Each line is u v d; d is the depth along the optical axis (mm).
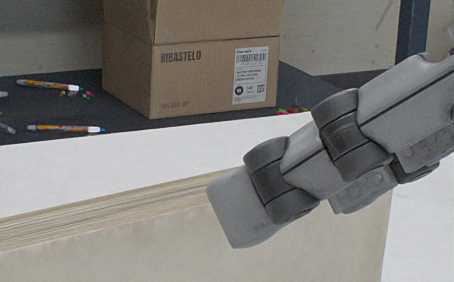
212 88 2756
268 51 2797
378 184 365
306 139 318
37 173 752
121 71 2801
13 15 3039
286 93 2952
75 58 3146
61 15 3097
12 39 3055
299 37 3441
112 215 391
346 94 308
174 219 397
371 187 367
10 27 3044
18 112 2703
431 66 296
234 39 2970
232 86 2778
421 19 2703
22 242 367
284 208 322
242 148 816
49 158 778
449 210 731
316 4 3438
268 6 2758
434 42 3666
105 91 2887
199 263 409
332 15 3472
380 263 467
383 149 306
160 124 2679
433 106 296
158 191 412
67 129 2590
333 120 308
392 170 365
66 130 2591
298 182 321
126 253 389
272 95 2834
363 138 305
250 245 343
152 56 2666
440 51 3685
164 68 2686
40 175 749
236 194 336
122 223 385
